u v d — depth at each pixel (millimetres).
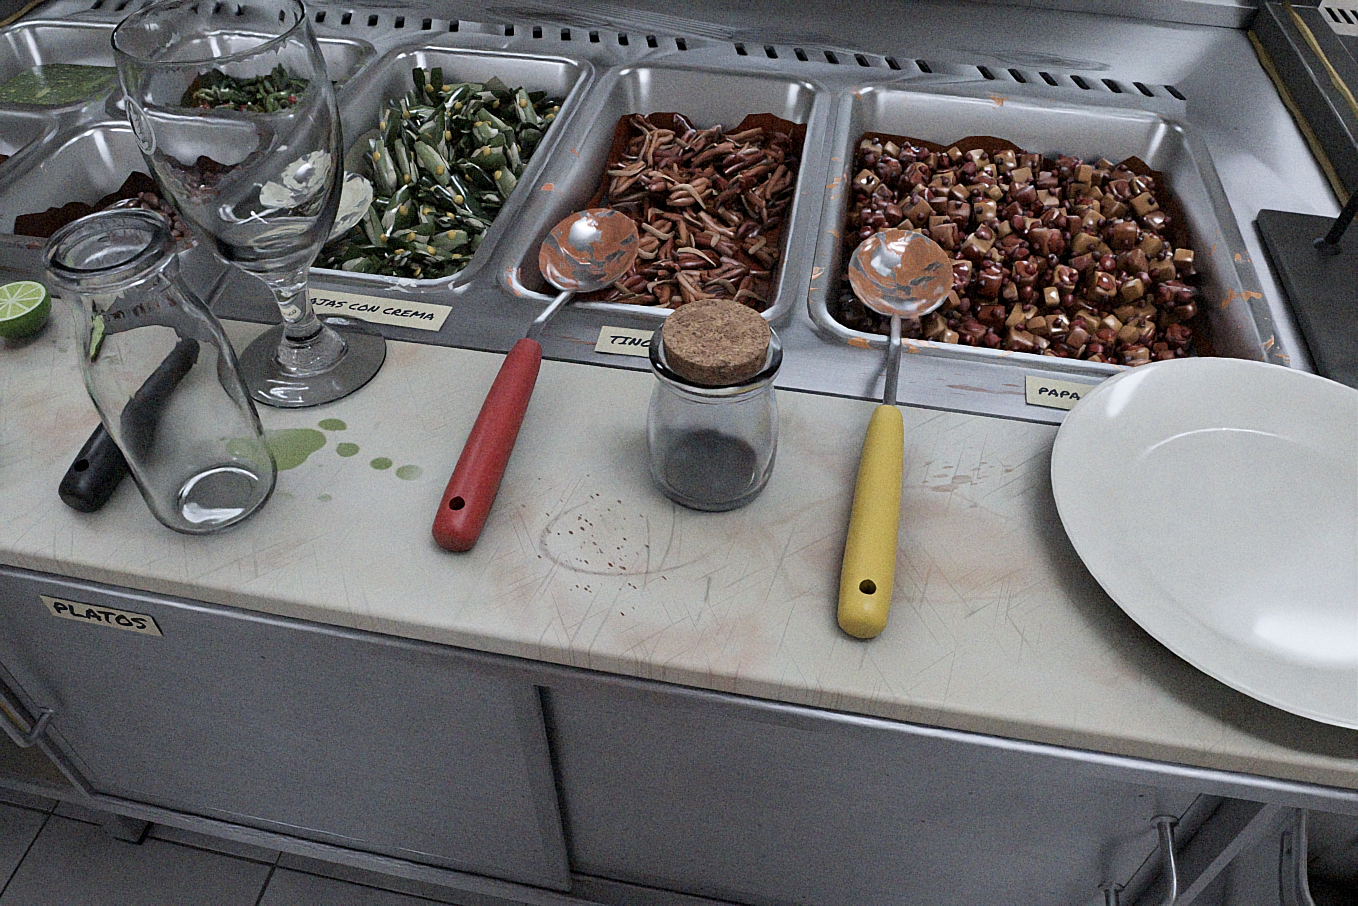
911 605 424
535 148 757
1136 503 458
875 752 827
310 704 903
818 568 438
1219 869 796
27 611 887
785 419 505
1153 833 839
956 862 939
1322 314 557
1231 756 378
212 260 600
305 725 936
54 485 468
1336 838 1186
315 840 1145
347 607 422
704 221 719
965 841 907
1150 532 446
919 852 938
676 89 791
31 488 467
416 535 449
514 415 472
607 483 473
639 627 415
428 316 560
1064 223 667
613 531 452
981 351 539
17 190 662
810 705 406
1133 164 759
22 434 493
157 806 1170
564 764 943
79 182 714
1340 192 662
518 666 422
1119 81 785
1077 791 813
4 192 654
